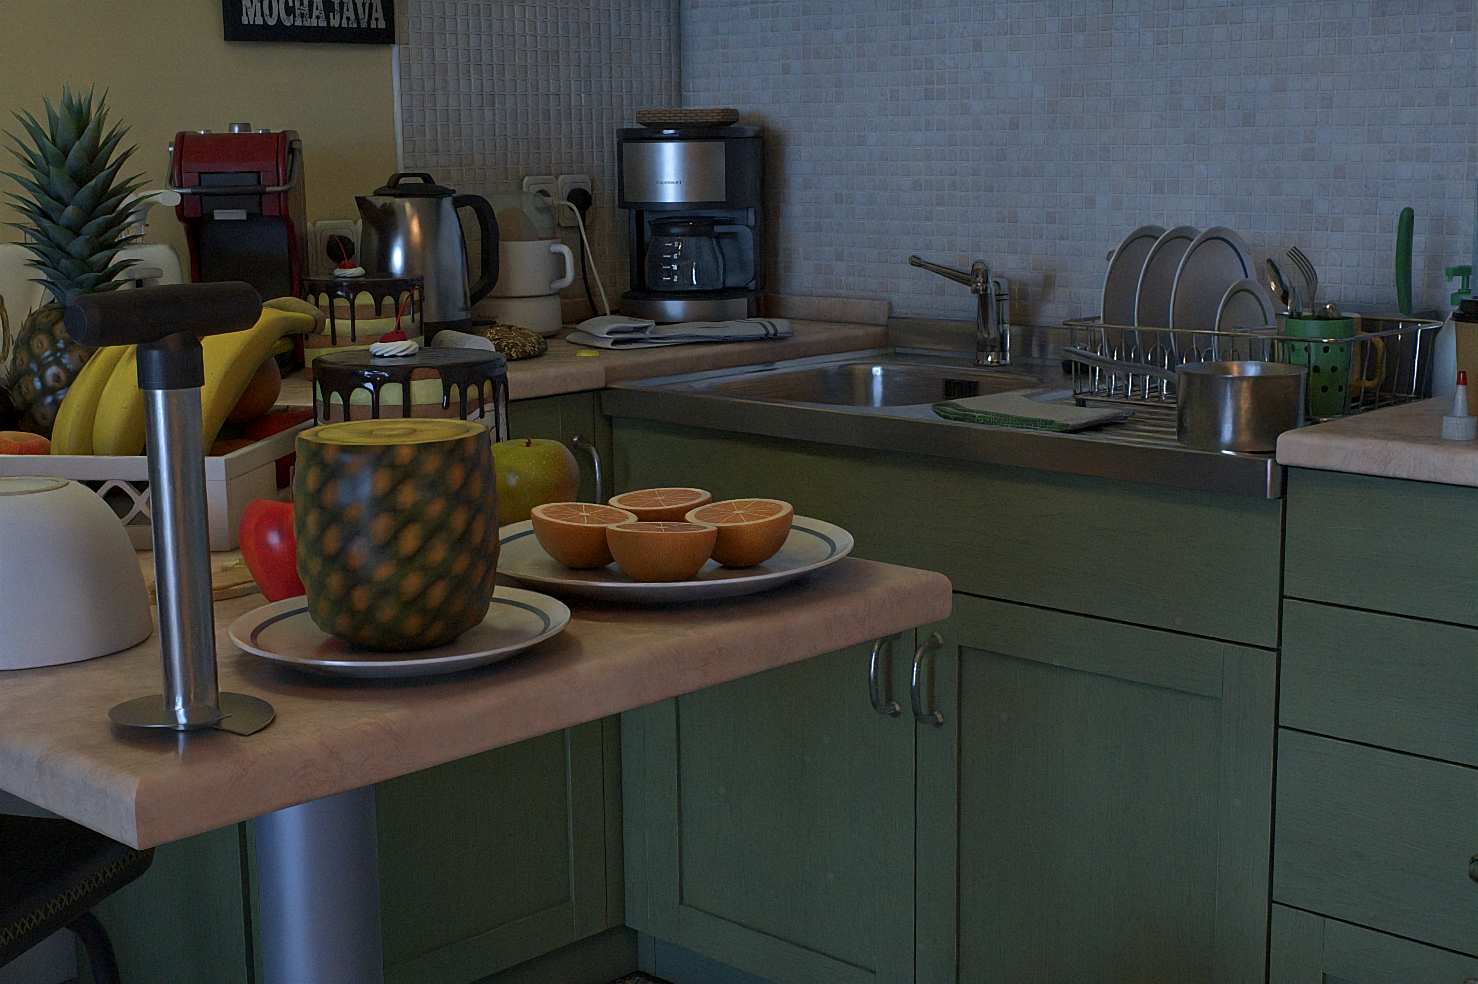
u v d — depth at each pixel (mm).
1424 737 1998
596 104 3270
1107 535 2223
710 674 1254
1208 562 2140
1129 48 2801
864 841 2548
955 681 2400
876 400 3009
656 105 3365
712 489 2637
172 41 2728
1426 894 2020
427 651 1187
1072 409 2402
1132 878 2273
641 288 3294
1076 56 2860
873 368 3005
